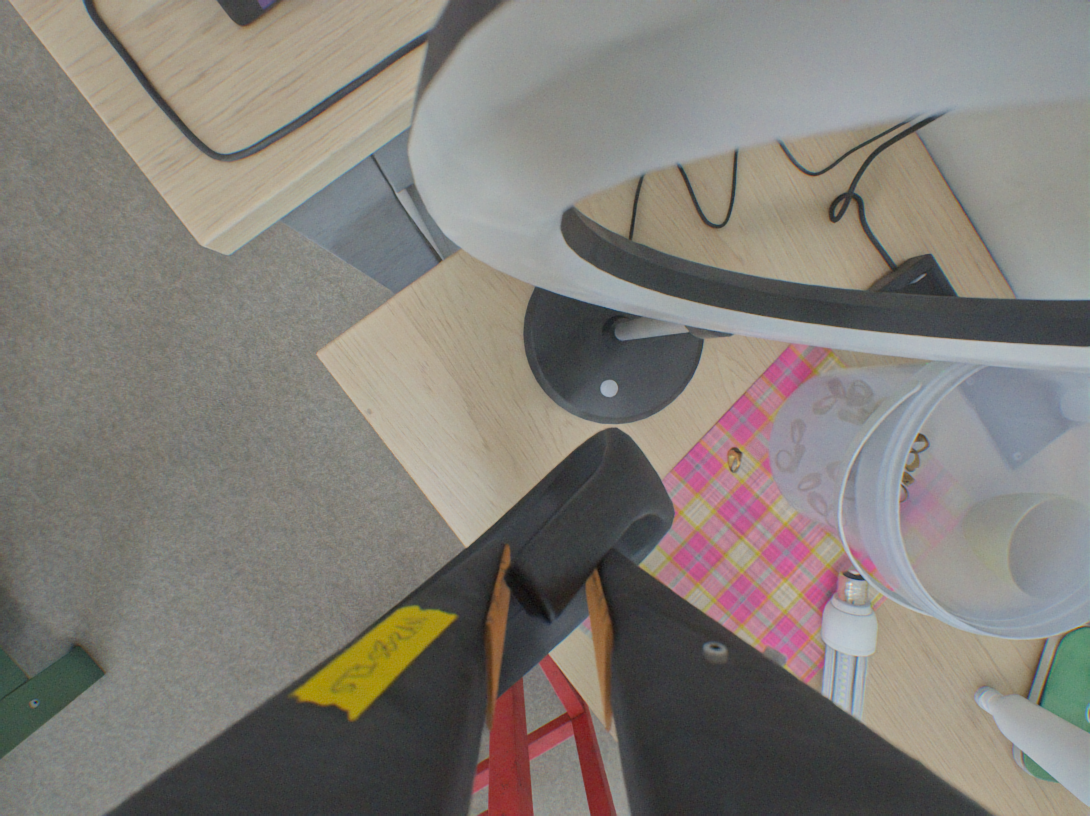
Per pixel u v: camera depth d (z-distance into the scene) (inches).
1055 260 19.66
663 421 21.01
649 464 6.41
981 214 21.00
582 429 20.77
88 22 13.47
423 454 20.35
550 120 2.45
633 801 2.68
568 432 20.74
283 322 47.60
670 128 2.35
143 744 49.13
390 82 14.14
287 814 1.98
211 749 2.36
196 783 2.13
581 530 4.75
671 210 20.48
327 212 18.09
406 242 26.87
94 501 47.36
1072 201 17.94
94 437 47.00
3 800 48.47
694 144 2.47
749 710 2.60
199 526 48.21
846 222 21.05
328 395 48.34
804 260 21.02
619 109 2.25
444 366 20.19
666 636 3.35
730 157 20.52
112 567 47.86
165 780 2.18
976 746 23.07
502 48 2.19
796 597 21.86
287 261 47.28
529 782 24.69
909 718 22.73
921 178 21.17
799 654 22.04
